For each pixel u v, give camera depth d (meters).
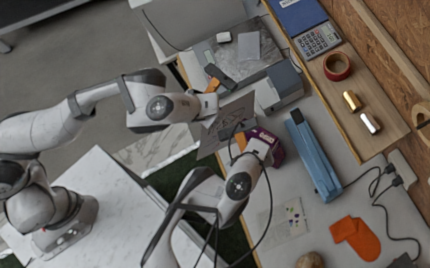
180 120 1.234
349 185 1.680
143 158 2.589
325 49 1.466
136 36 3.113
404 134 1.303
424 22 0.925
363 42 1.366
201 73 1.978
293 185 1.681
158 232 1.095
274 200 1.650
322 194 1.619
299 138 1.746
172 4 1.870
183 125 2.706
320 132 1.806
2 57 3.018
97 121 2.734
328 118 1.843
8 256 2.315
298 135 1.753
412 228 1.593
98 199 1.811
